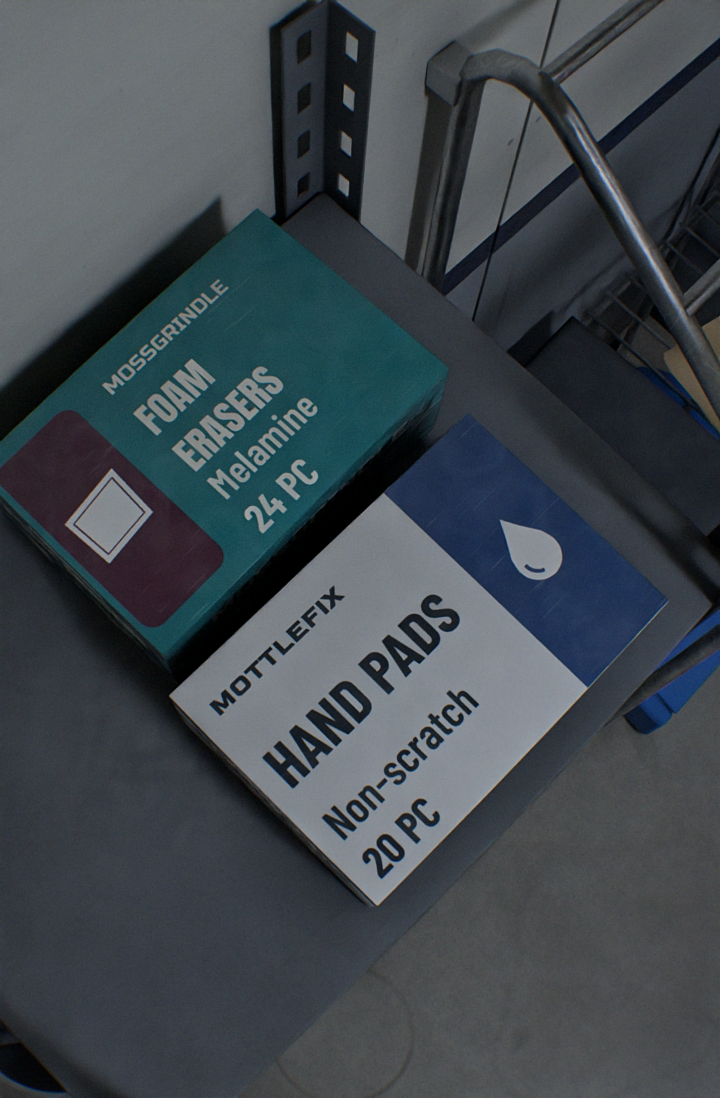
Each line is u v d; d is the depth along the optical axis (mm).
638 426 1735
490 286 1481
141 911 732
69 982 718
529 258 1522
